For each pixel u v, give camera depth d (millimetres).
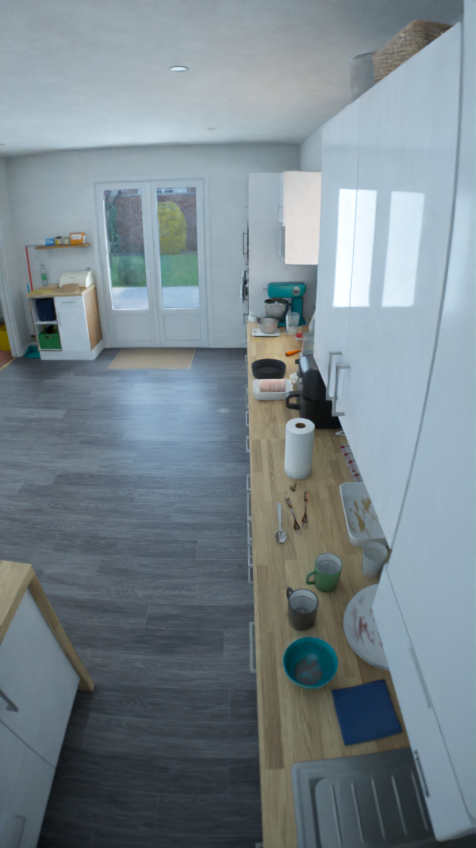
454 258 451
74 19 979
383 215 778
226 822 885
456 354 450
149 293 4956
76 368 4539
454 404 452
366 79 1093
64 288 4422
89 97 1946
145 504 2531
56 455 2969
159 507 2512
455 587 411
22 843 602
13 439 3123
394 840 436
